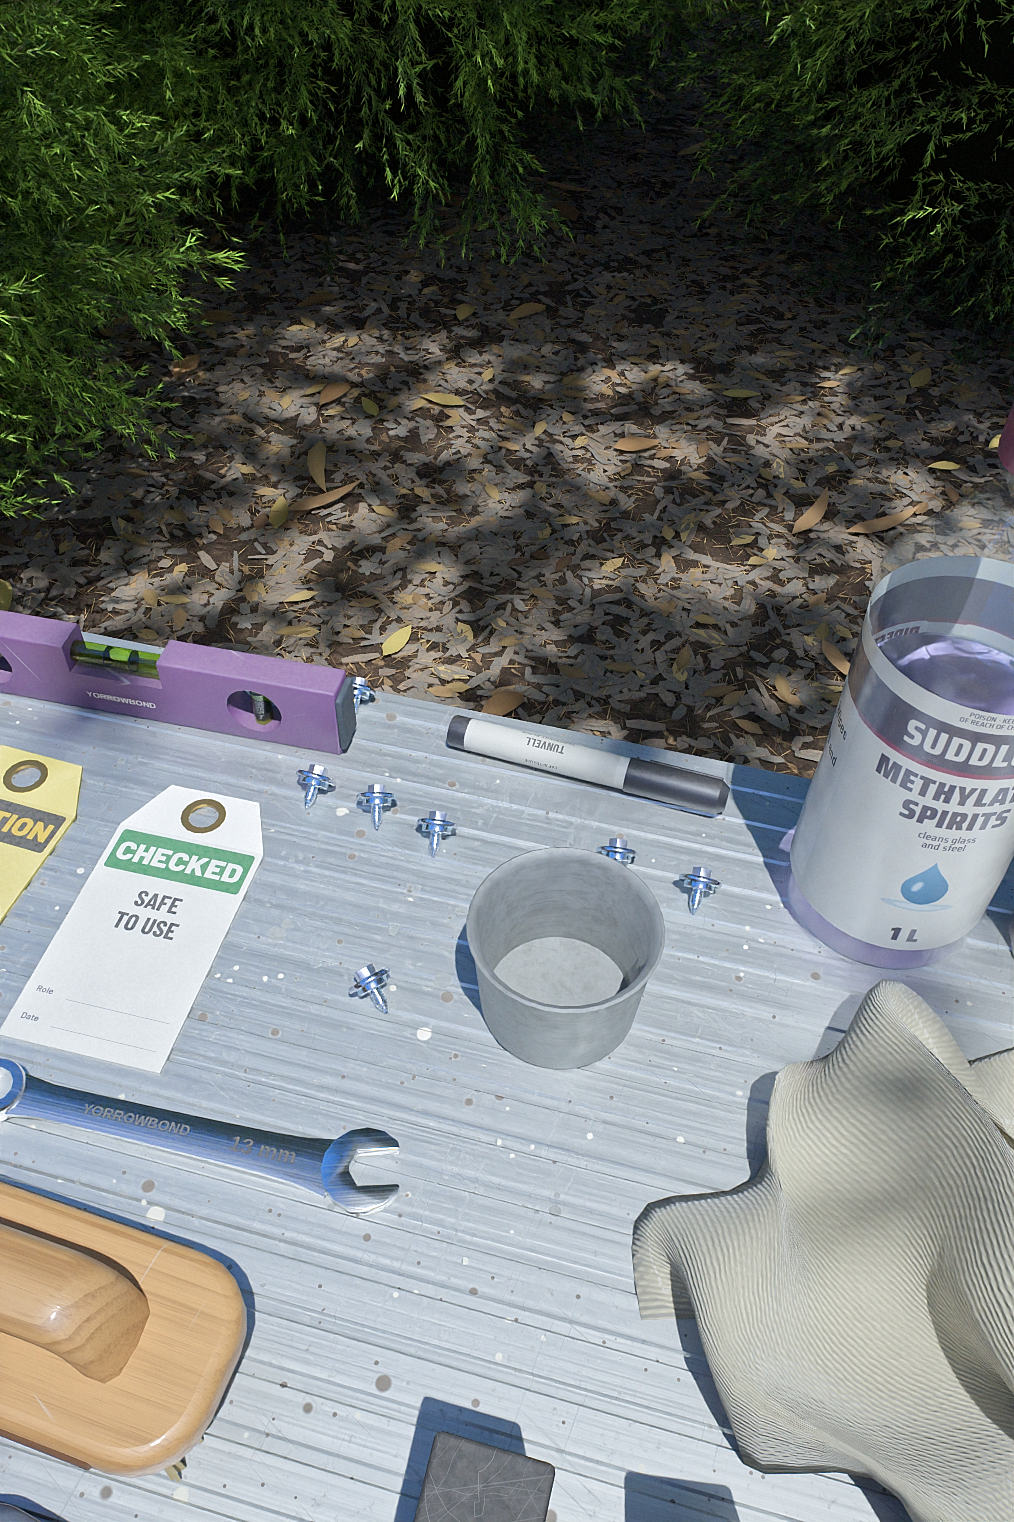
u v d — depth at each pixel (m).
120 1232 0.397
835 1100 0.447
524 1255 0.440
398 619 1.353
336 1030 0.498
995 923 0.538
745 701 1.272
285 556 1.419
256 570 1.405
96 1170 0.457
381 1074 0.485
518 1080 0.484
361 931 0.530
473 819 0.572
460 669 1.297
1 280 1.386
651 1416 0.406
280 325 1.763
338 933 0.529
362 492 1.500
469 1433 0.401
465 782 0.587
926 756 0.426
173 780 0.585
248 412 1.614
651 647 1.330
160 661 0.579
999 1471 0.363
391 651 1.307
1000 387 1.693
